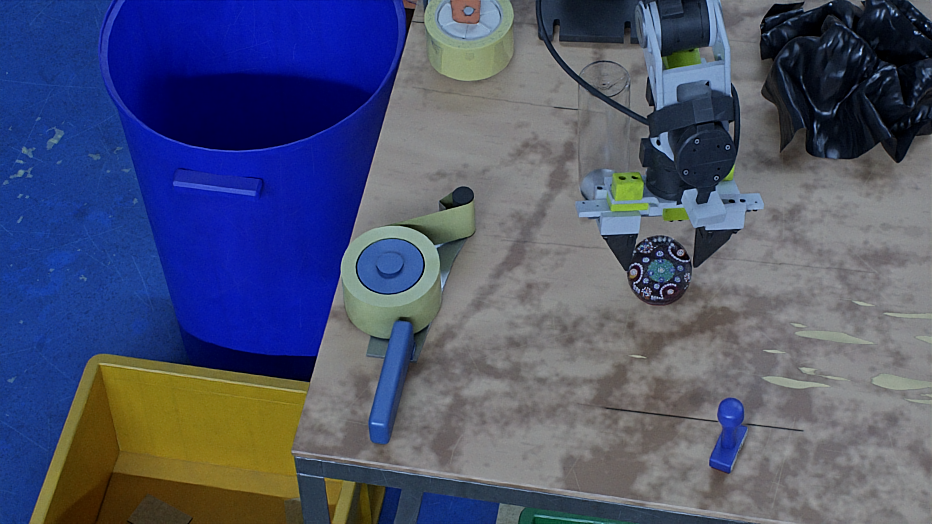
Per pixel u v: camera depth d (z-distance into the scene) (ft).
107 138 12.089
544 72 8.730
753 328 7.902
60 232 11.680
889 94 8.315
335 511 9.716
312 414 7.743
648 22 7.361
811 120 8.447
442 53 8.629
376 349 7.892
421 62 8.791
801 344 7.849
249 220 9.819
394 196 8.357
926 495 7.436
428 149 8.499
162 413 10.448
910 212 8.209
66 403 10.982
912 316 7.908
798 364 7.795
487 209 8.299
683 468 7.541
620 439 7.626
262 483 10.575
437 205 8.321
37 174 11.944
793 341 7.859
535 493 7.556
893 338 7.850
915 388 7.711
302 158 9.592
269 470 10.600
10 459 10.785
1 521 10.563
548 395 7.754
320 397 7.787
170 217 10.037
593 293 8.029
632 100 8.618
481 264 8.134
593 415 7.693
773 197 8.281
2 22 12.686
